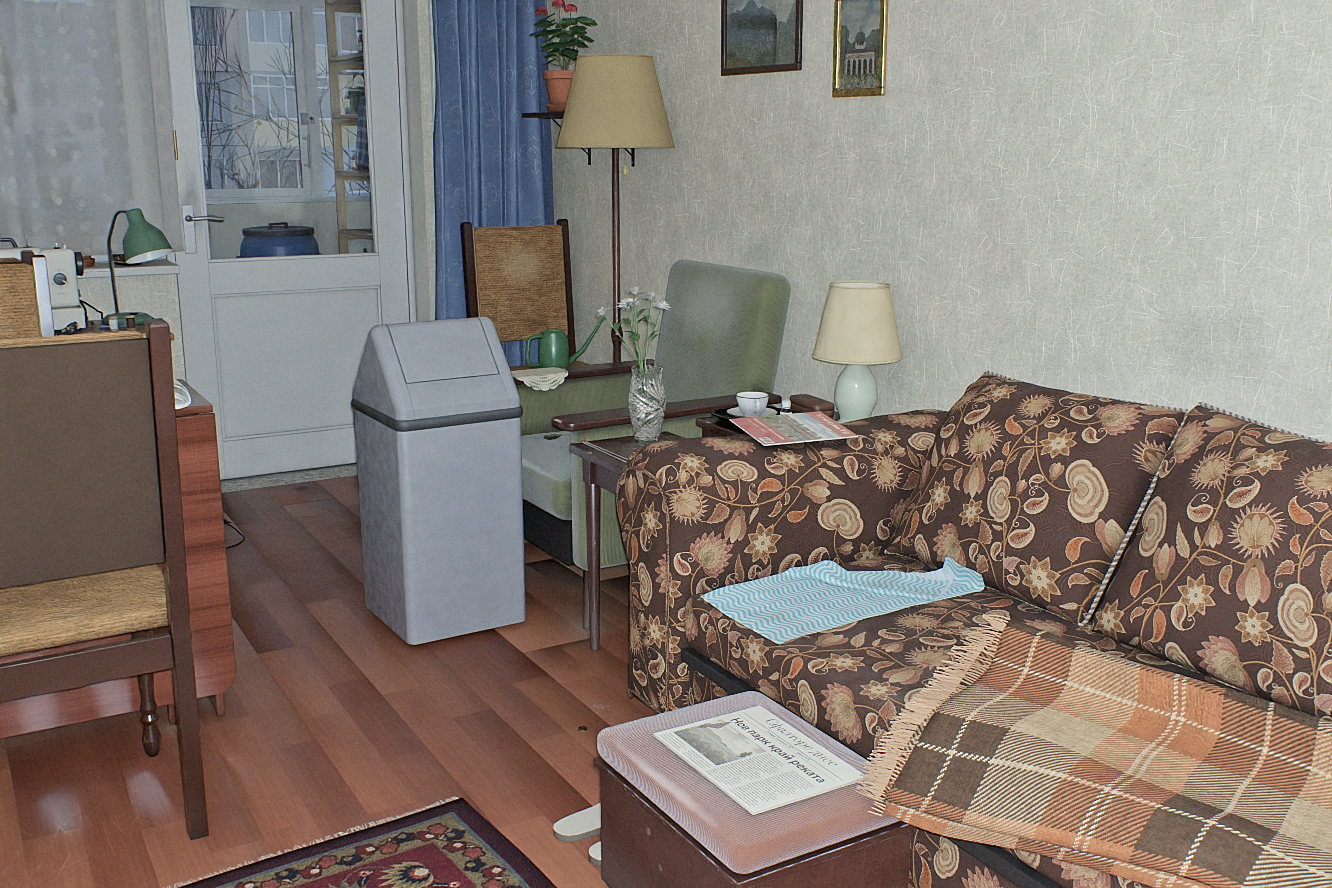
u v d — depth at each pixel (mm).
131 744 2864
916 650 2298
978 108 3128
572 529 3501
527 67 4887
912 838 2080
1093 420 2519
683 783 1940
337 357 5199
